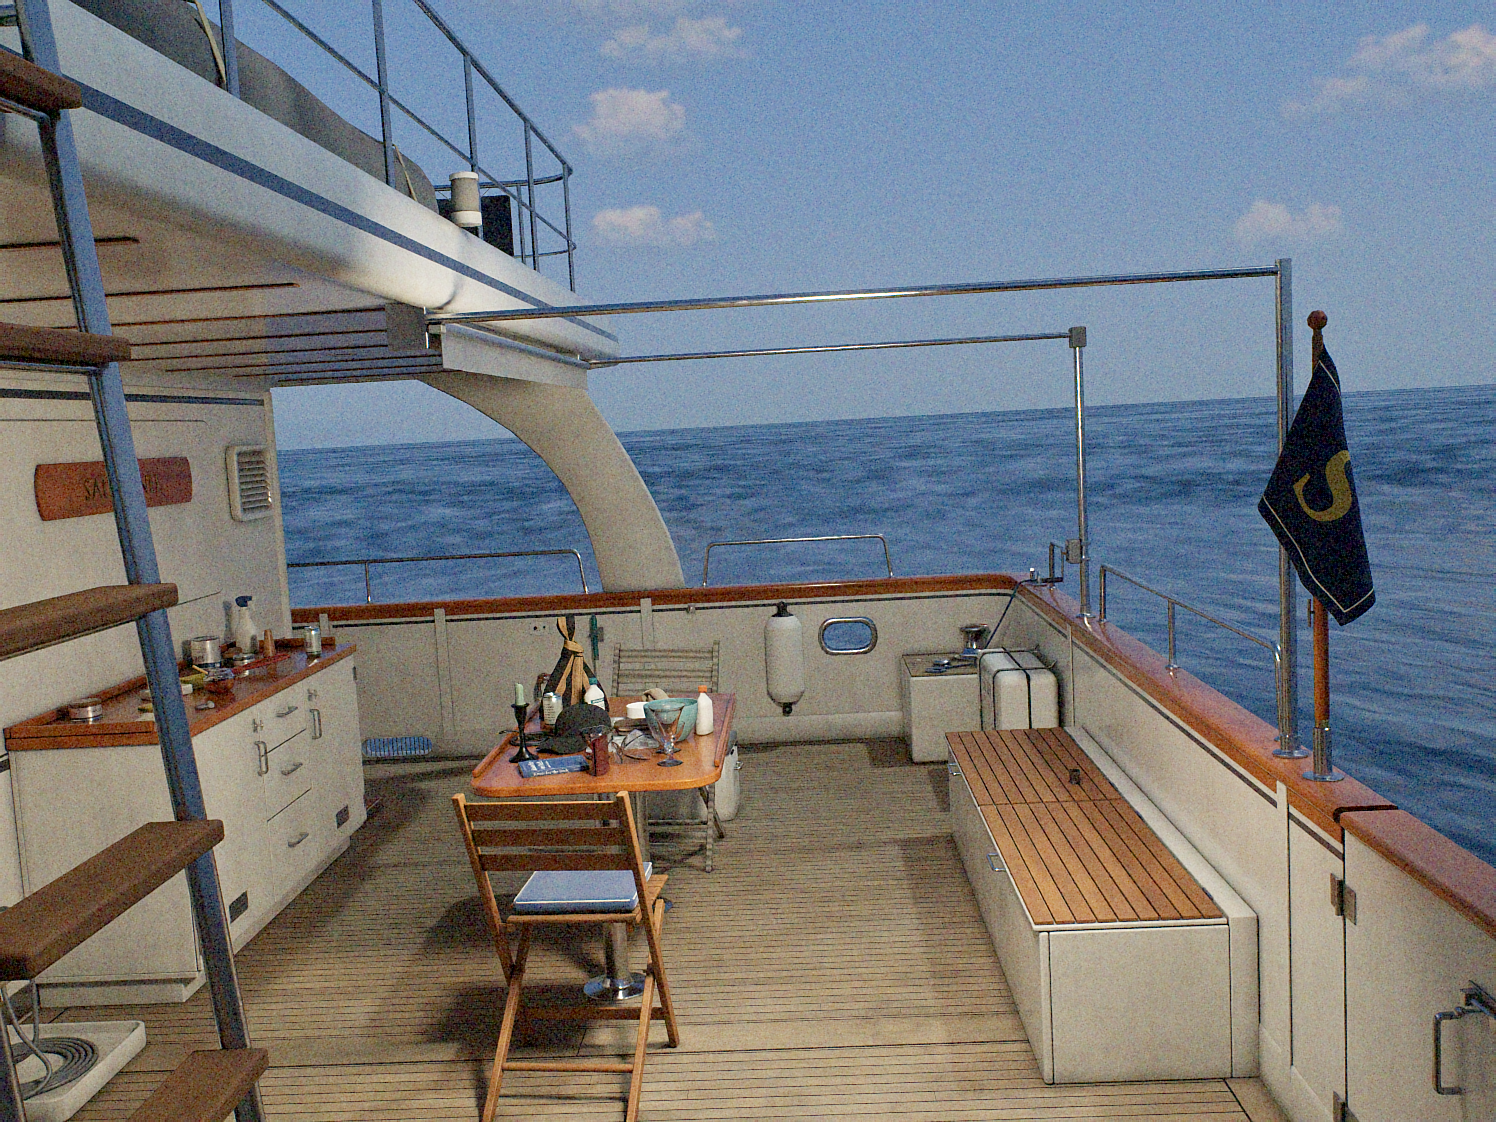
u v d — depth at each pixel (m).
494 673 7.619
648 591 7.528
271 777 5.032
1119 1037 3.561
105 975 4.408
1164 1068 3.565
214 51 3.606
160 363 5.043
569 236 6.399
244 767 4.798
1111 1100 3.485
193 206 1.964
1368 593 2.999
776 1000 4.199
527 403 7.113
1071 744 5.387
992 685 6.211
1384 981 2.747
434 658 7.622
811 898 5.080
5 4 1.541
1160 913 3.555
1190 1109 3.420
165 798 4.339
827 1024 4.009
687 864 5.554
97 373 1.495
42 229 2.012
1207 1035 3.552
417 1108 3.641
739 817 6.179
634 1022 4.098
